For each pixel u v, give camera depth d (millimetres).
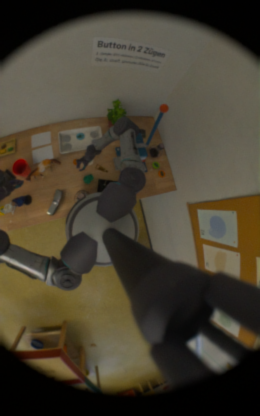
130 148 437
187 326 67
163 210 1314
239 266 567
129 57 442
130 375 1482
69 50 330
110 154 893
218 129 551
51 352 798
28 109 564
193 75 537
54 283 308
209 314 68
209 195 734
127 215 400
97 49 363
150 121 1025
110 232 285
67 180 792
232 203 579
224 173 599
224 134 529
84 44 324
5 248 264
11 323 1087
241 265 555
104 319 1551
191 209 904
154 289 61
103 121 899
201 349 911
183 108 716
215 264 747
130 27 283
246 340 444
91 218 354
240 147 473
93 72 495
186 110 700
